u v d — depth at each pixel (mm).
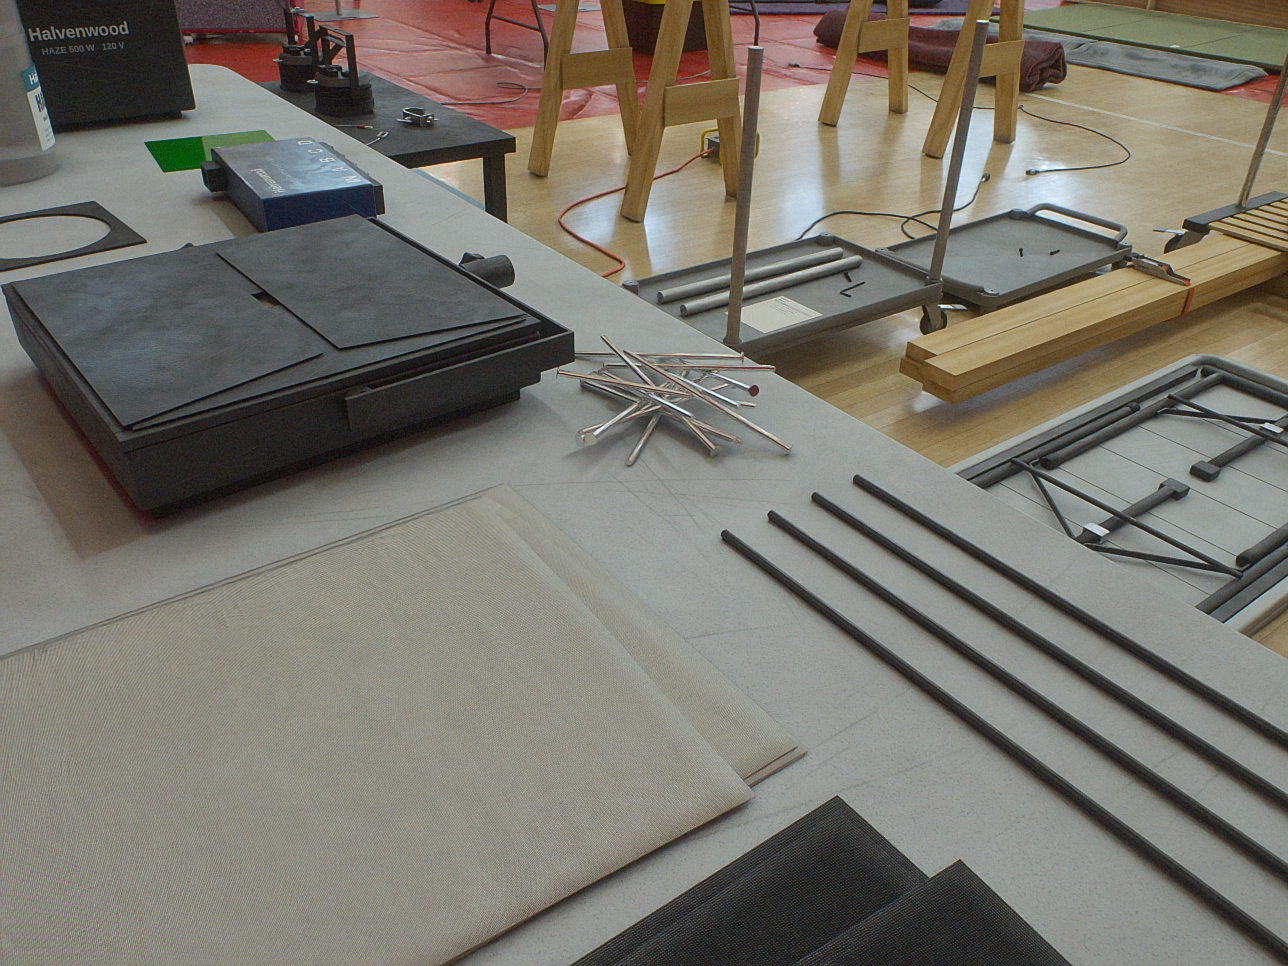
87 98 1425
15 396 800
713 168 3993
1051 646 579
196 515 673
